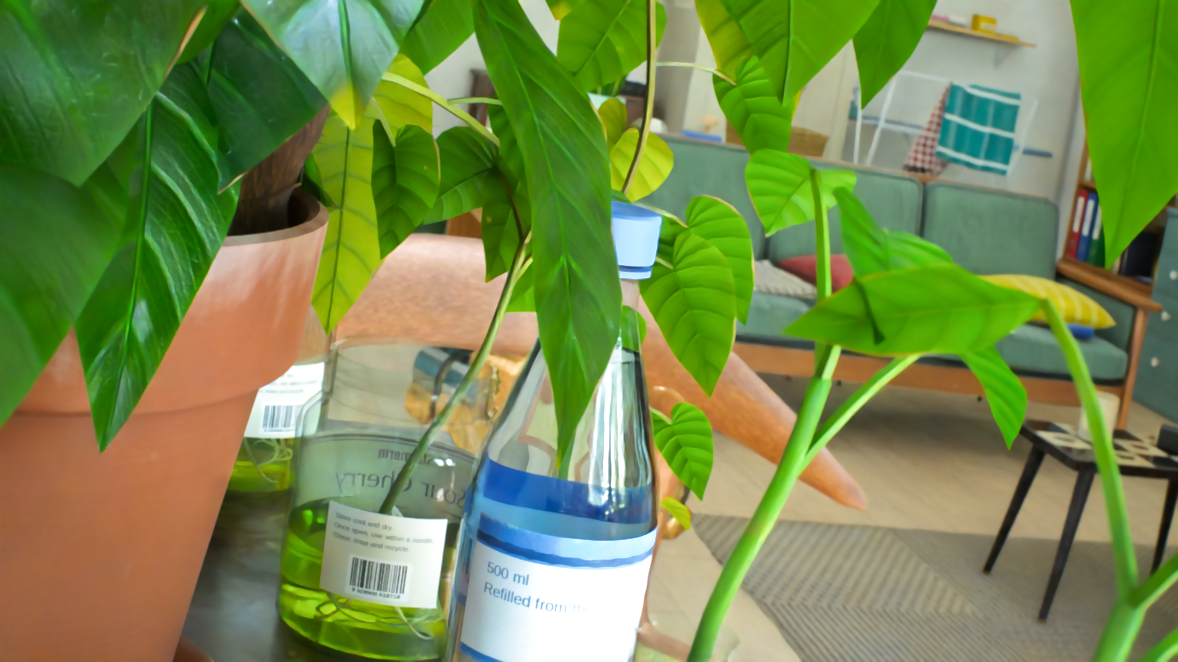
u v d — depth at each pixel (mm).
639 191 810
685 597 3368
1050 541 4179
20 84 289
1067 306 5021
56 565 429
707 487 4195
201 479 466
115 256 346
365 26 280
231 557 741
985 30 7481
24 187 292
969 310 232
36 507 417
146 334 353
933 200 5337
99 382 344
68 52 294
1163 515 3870
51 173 299
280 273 449
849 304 249
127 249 349
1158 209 642
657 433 778
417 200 605
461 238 1689
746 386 1686
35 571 426
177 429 442
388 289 1598
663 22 774
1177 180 635
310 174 636
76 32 294
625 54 799
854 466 4646
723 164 5123
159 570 465
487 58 366
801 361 4740
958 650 3281
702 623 311
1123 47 655
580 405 381
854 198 269
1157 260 6975
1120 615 197
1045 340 4890
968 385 4888
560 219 386
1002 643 3359
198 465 461
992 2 7602
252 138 377
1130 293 5069
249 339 443
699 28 6728
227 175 372
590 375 384
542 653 512
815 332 255
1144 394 6323
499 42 391
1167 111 638
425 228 6998
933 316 238
